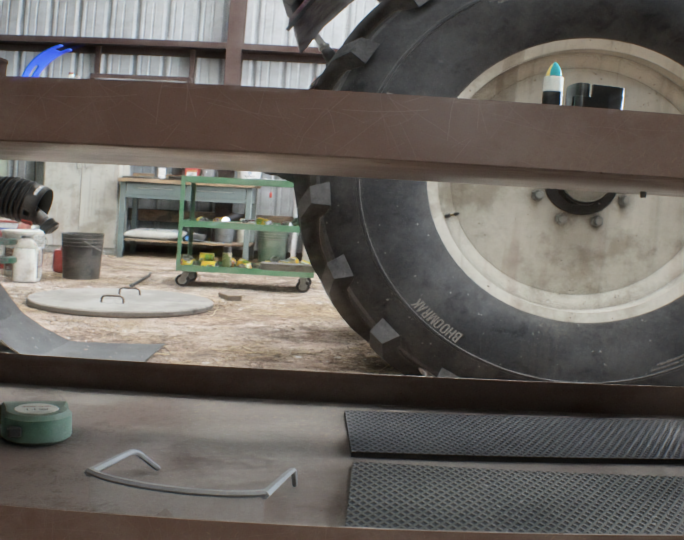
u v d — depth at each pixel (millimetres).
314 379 1134
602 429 1040
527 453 923
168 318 4523
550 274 2537
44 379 1125
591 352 2399
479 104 573
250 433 966
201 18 8772
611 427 1051
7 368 1122
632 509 756
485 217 2517
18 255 5649
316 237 2473
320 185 2337
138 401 1077
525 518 724
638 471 892
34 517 589
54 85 564
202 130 569
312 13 2557
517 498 775
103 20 8744
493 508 746
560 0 2310
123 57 8783
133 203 8634
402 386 1138
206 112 568
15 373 1123
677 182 646
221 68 8850
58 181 8214
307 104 570
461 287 2399
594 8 2318
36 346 3367
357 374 1135
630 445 971
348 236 2359
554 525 710
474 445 945
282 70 8873
